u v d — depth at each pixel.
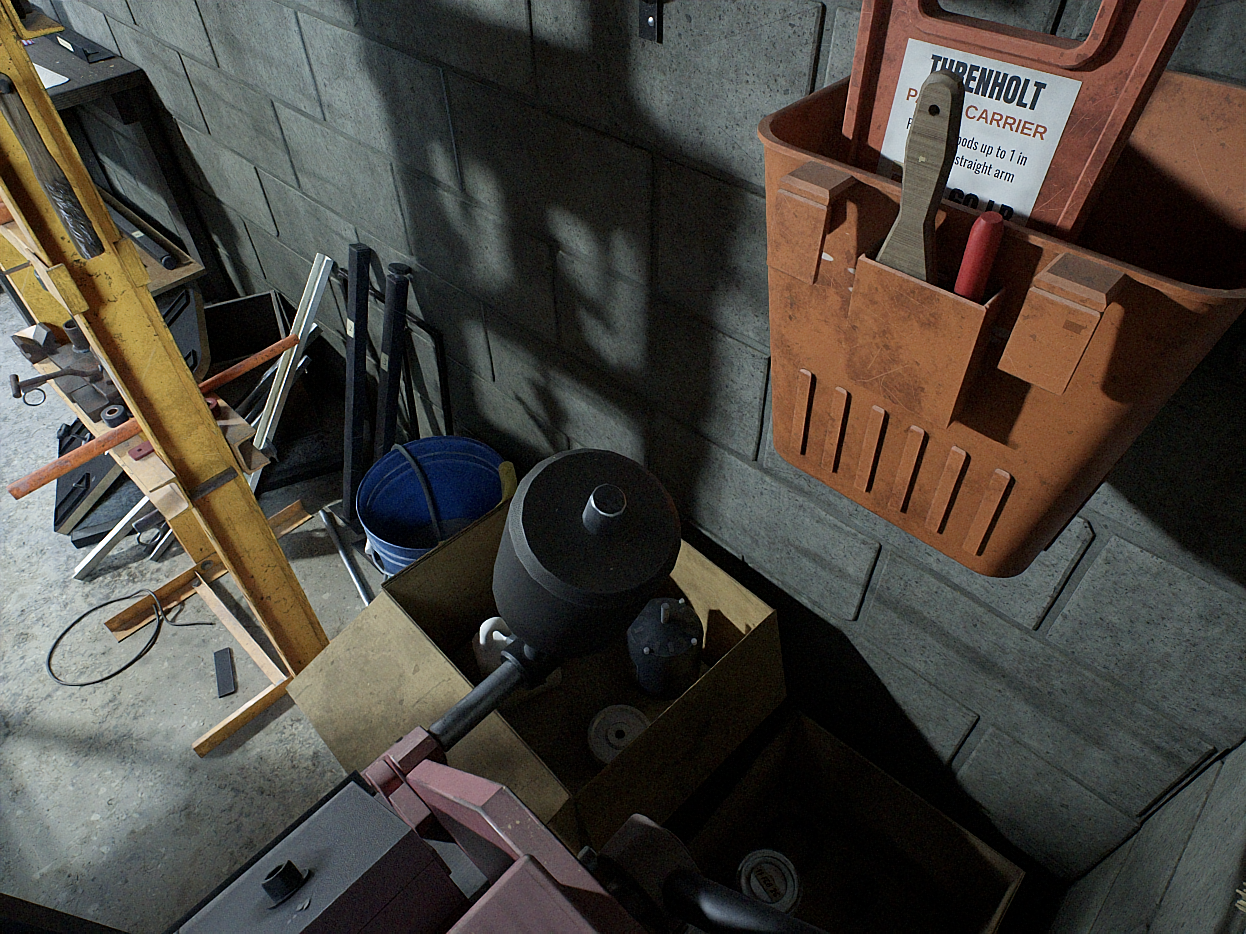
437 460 1.748
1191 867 0.734
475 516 1.860
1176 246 0.612
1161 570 0.796
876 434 0.578
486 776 1.061
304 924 0.316
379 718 1.141
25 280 1.354
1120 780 0.987
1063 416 0.464
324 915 0.317
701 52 0.845
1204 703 0.843
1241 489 0.701
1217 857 0.689
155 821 1.522
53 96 1.916
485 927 0.261
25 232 0.933
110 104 2.070
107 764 1.602
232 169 1.967
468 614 1.450
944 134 0.388
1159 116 0.585
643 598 0.356
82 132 2.709
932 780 1.271
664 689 1.294
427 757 0.489
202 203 2.270
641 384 1.246
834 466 0.638
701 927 0.328
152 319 1.097
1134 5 0.392
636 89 0.935
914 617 1.092
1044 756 1.067
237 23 1.540
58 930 0.782
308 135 1.586
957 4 0.651
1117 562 0.826
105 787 1.570
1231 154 0.566
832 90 0.549
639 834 0.362
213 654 1.762
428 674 1.155
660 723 1.089
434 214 1.408
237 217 2.129
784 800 1.518
